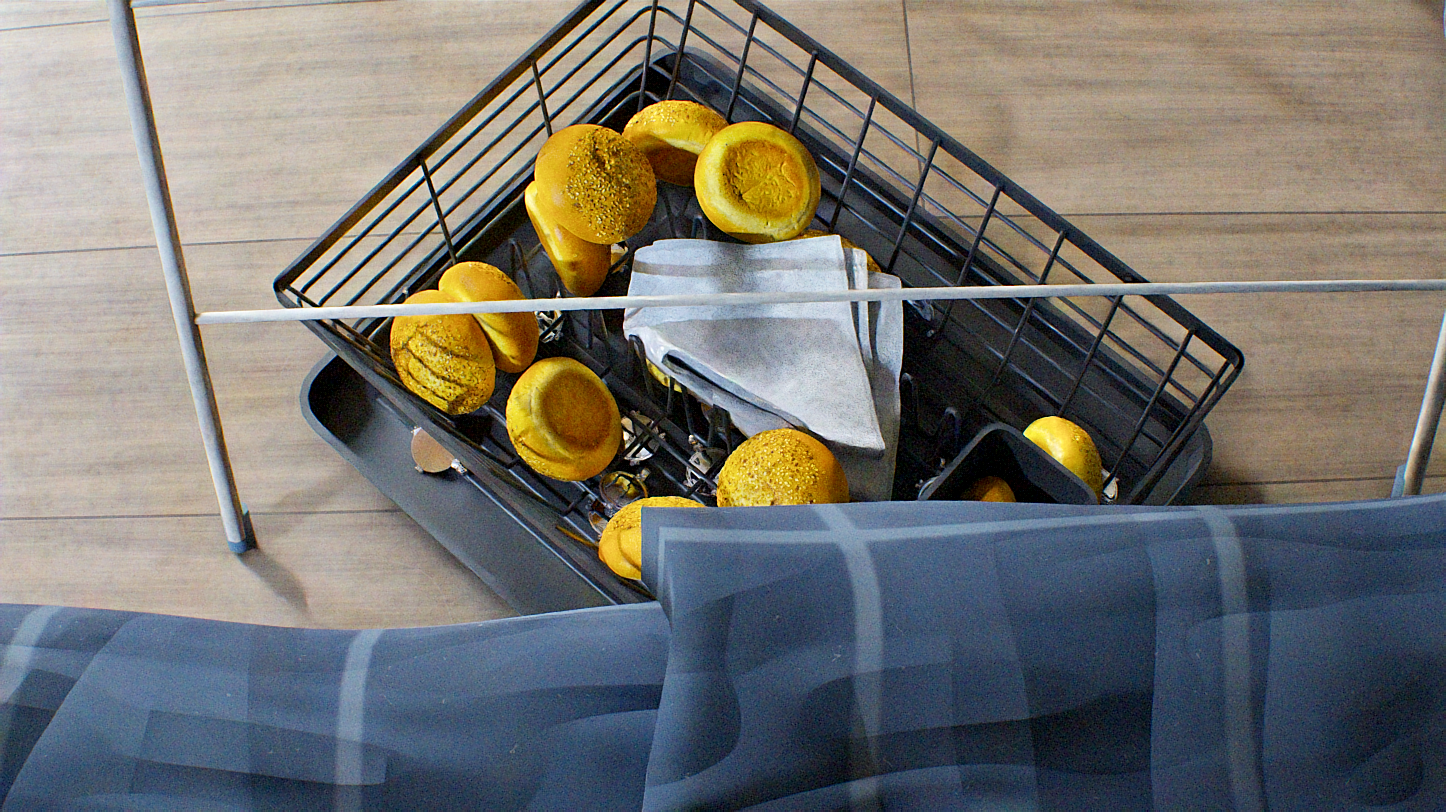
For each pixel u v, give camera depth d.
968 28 1.331
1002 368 1.183
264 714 0.546
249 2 1.352
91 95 1.322
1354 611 0.533
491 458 1.145
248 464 1.201
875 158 1.165
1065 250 1.256
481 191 1.281
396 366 1.181
